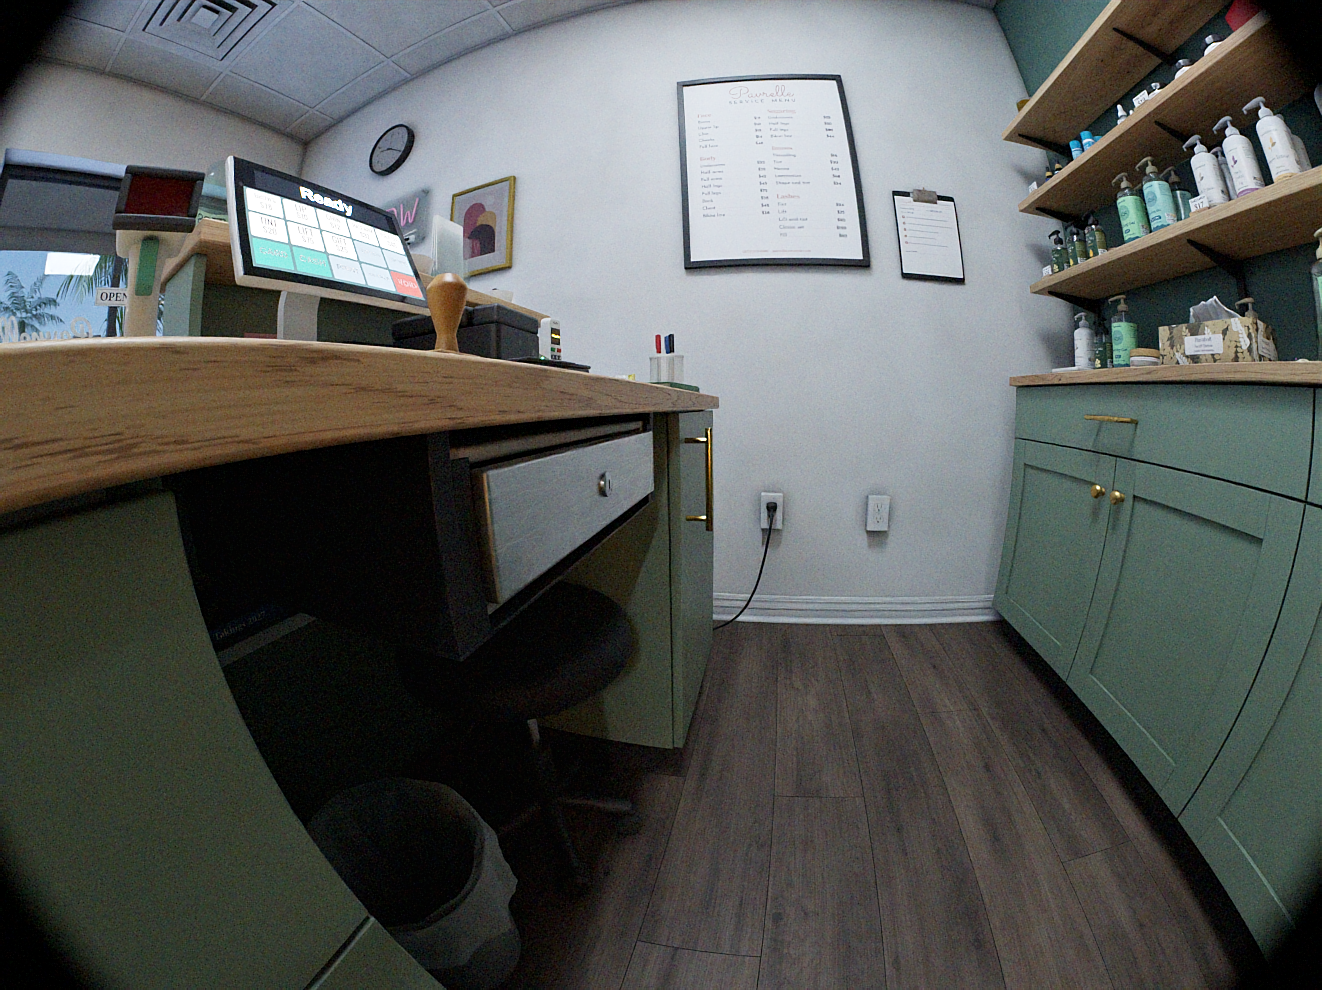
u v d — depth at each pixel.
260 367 0.077
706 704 1.053
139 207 0.121
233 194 0.216
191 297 0.291
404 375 0.129
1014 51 0.819
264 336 0.481
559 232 1.418
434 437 0.180
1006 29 0.785
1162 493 0.505
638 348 1.440
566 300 1.461
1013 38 0.780
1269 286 0.263
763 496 1.404
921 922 0.391
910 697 0.982
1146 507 0.557
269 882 0.063
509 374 0.193
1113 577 0.644
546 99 1.313
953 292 1.168
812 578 1.454
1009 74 0.879
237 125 1.115
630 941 0.432
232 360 0.069
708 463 0.705
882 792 0.691
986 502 1.267
